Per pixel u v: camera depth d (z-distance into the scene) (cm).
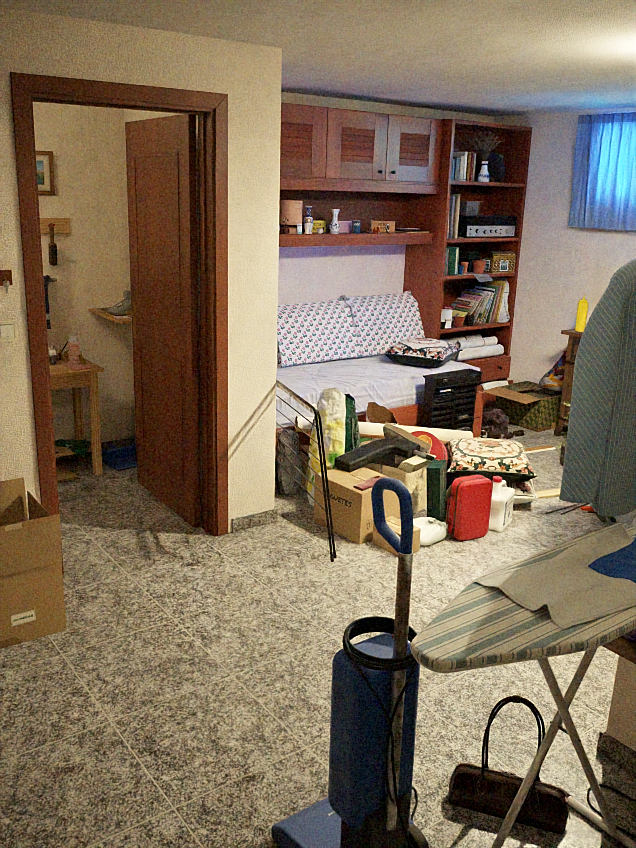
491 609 166.3
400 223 600.9
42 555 296.2
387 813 191.1
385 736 186.1
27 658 291.4
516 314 644.0
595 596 168.8
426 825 220.0
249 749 248.0
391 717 177.5
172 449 415.0
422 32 307.6
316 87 487.7
